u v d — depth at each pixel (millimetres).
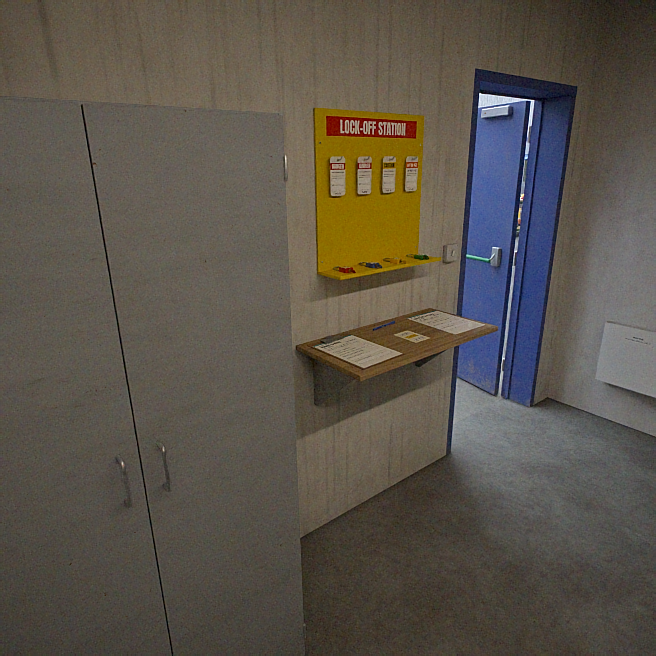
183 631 1337
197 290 1112
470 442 3019
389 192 2058
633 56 2718
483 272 3498
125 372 1066
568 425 3196
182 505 1232
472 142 2335
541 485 2605
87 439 1038
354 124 1855
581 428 3157
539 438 3050
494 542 2218
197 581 1324
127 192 966
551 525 2316
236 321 1197
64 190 897
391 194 2068
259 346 1259
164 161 995
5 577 1003
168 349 1103
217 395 1216
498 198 3266
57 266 921
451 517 2380
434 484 2628
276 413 1352
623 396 3154
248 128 1092
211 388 1200
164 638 1302
